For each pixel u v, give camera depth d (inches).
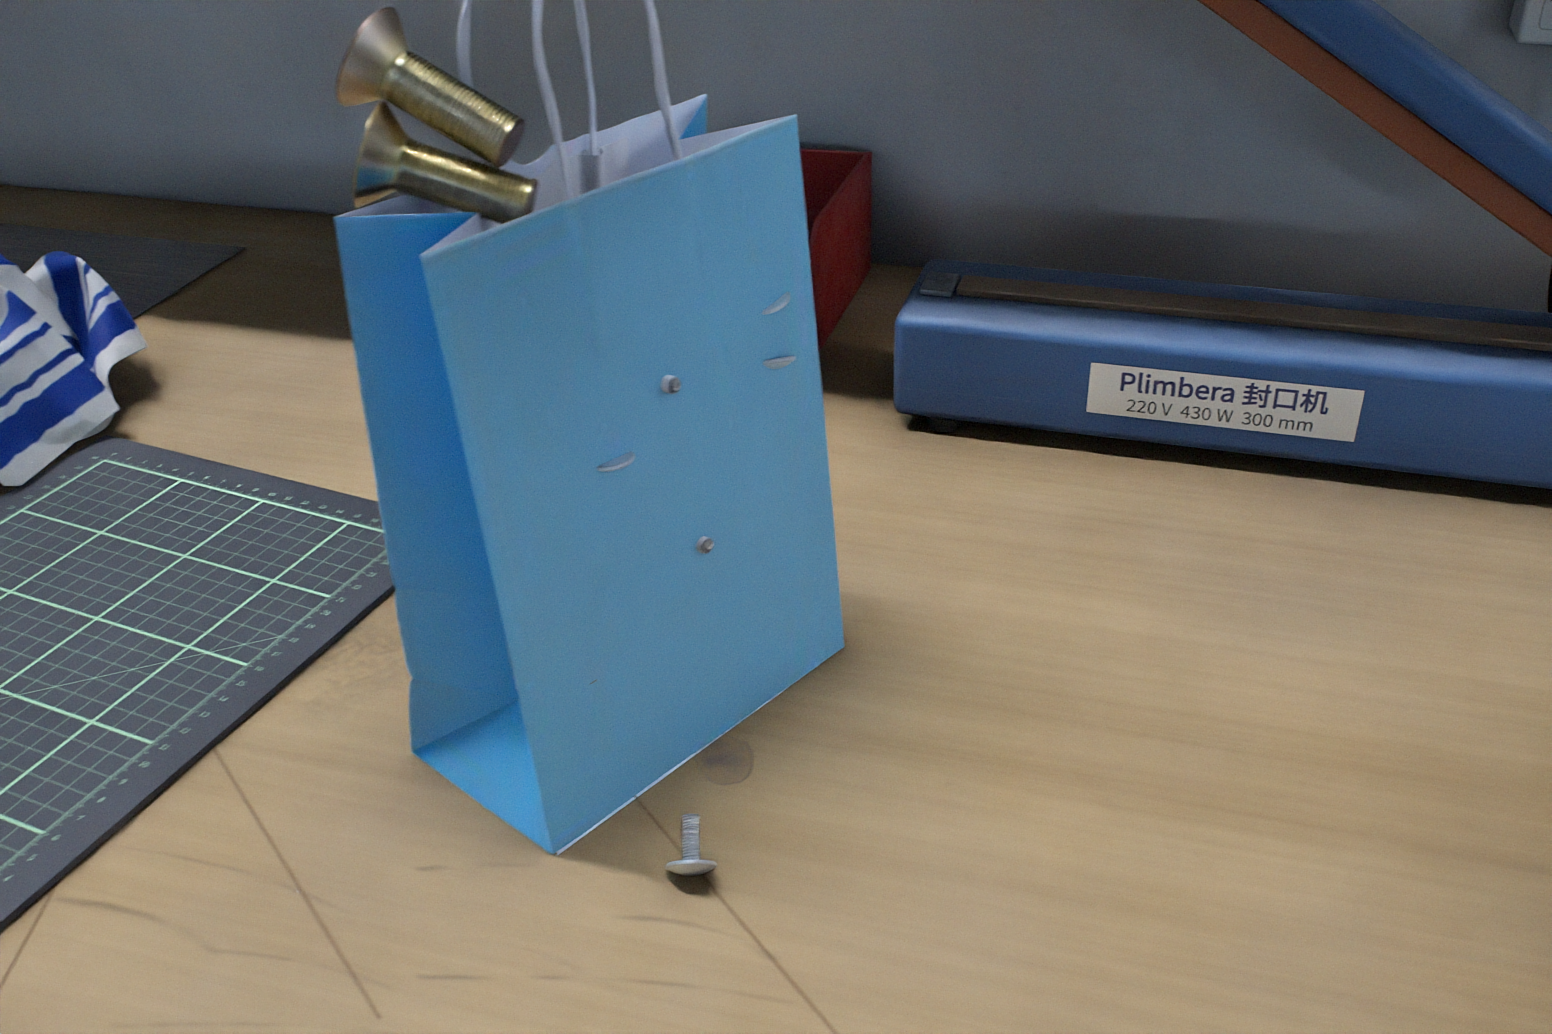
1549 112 29.70
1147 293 27.27
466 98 15.87
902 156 34.17
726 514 19.57
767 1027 16.60
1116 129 32.40
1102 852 18.76
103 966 17.60
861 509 25.96
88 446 28.39
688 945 17.64
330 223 38.82
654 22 16.45
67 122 40.67
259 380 30.97
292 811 19.80
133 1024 16.86
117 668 22.36
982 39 32.20
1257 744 20.43
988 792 19.75
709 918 17.99
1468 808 19.26
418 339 16.86
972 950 17.46
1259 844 18.81
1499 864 18.41
